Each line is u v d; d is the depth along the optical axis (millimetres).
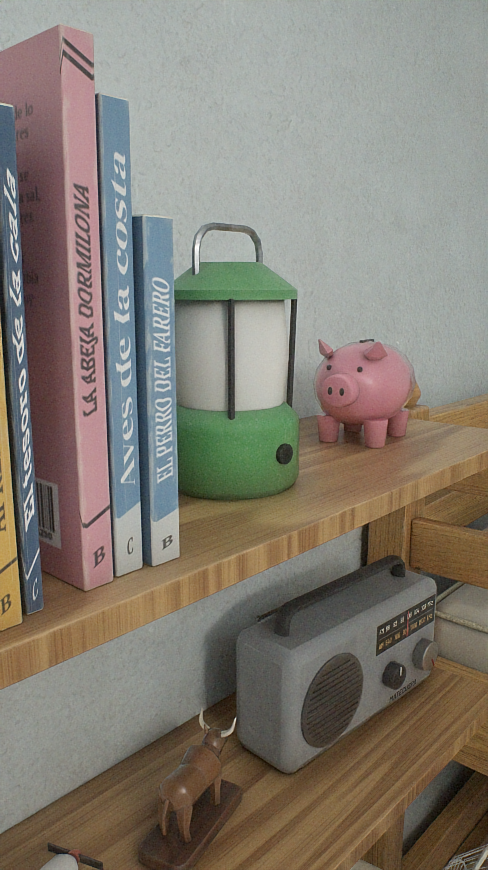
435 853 1213
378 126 878
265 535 437
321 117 789
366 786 649
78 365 332
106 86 571
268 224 746
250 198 720
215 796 605
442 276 1061
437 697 794
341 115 817
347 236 859
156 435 374
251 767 677
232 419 499
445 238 1053
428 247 1016
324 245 826
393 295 960
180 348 509
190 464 507
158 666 710
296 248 787
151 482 376
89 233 326
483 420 1098
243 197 712
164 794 557
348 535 955
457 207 1069
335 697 676
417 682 797
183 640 734
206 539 430
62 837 585
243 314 492
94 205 326
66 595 350
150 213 625
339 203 837
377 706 741
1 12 495
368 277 906
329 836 588
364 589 769
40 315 343
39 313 343
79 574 354
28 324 351
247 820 607
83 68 311
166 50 612
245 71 689
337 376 648
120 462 362
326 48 780
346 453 655
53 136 314
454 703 781
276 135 736
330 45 784
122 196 341
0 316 292
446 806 1308
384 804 625
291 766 651
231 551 410
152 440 372
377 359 658
